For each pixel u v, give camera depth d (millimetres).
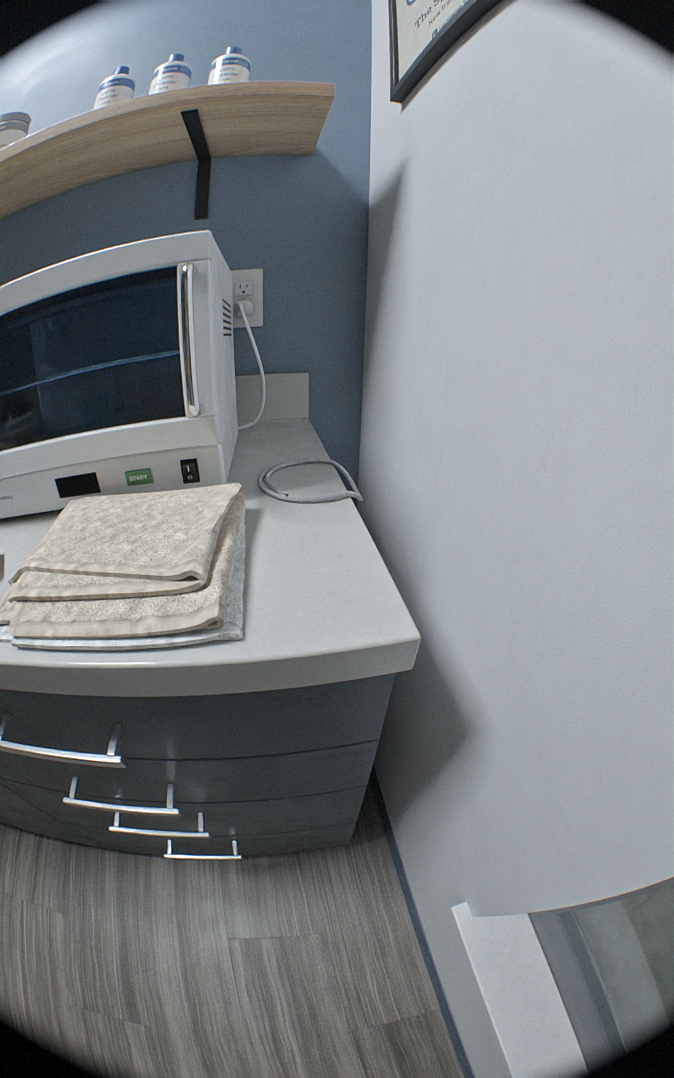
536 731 246
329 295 572
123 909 462
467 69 118
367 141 392
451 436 368
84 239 392
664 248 88
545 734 234
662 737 126
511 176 166
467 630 368
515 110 116
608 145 76
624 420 155
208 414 307
